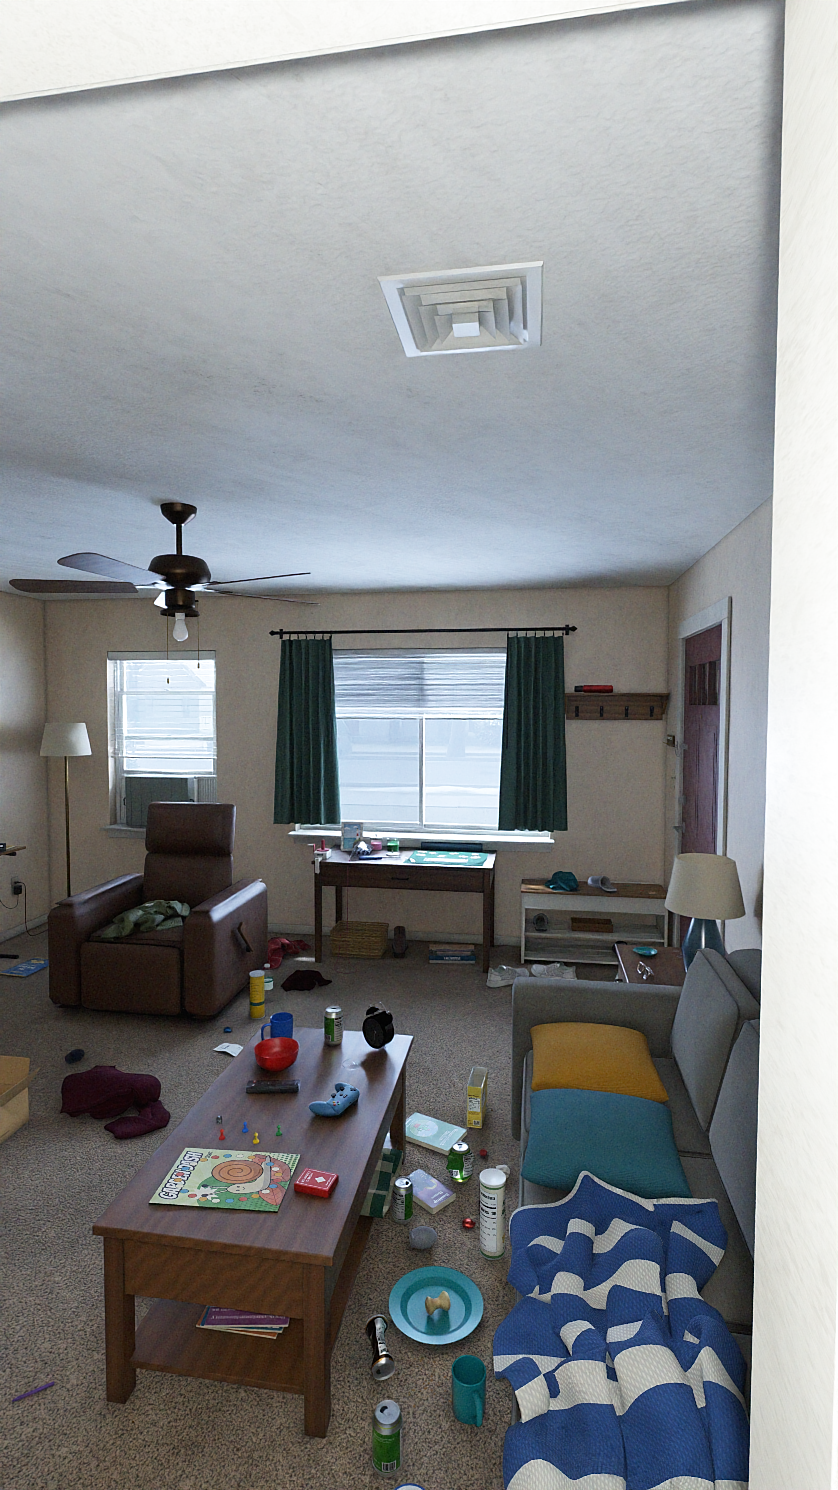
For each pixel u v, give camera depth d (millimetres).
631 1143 1813
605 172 1062
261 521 3098
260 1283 1652
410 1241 2209
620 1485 1080
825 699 353
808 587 377
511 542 3489
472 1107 2847
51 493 2691
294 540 3456
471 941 5041
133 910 3856
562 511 2927
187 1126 2084
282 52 469
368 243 1227
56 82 492
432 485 2583
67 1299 2023
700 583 3834
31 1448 1618
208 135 994
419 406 1898
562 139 1000
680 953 3144
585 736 4864
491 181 1081
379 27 451
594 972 4500
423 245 1232
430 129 983
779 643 421
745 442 2153
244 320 1474
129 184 1088
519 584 4711
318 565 4079
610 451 2232
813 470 372
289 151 1023
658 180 1078
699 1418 1150
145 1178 1856
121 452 2250
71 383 1766
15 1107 2813
